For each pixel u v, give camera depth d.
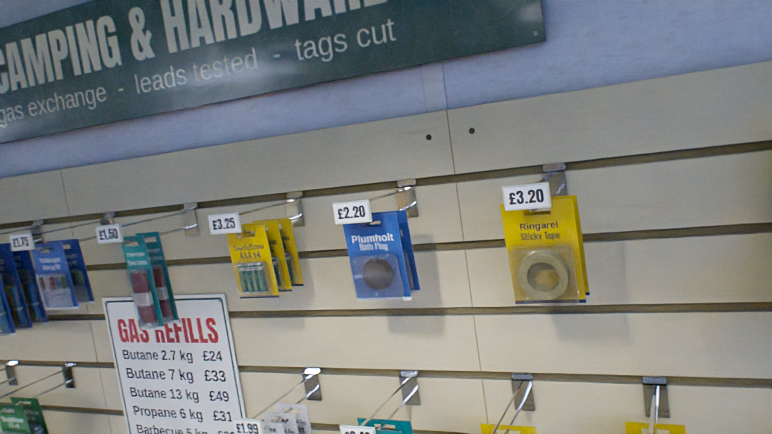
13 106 1.318
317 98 1.061
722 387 0.864
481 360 0.996
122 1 1.163
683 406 0.887
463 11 0.919
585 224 0.902
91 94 1.227
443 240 0.990
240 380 1.194
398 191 0.972
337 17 0.999
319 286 1.093
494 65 0.937
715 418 0.873
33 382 1.305
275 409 1.172
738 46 0.812
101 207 1.268
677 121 0.835
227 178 1.135
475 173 0.967
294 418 1.023
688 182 0.841
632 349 0.902
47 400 1.424
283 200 1.096
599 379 0.940
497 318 0.975
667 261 0.866
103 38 1.194
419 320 1.028
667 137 0.843
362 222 0.831
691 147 0.833
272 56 1.056
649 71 0.856
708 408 0.874
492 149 0.938
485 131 0.938
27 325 1.264
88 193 1.276
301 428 1.066
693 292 0.859
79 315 1.360
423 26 0.946
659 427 0.833
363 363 1.082
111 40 1.187
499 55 0.932
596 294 0.910
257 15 1.055
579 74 0.892
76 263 1.171
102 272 1.295
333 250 1.086
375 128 1.007
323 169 1.055
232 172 1.129
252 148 1.104
